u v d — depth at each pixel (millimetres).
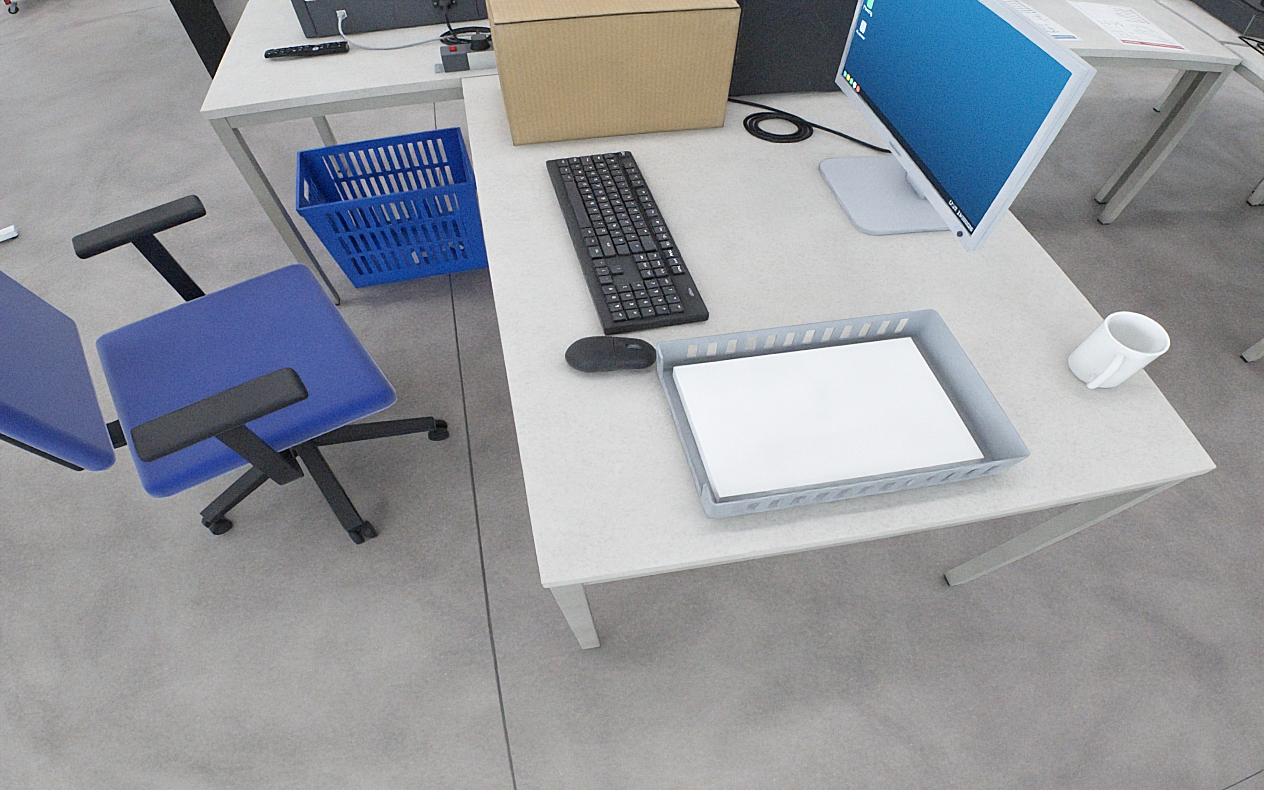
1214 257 2035
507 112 1084
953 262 973
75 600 1383
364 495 1545
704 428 773
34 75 2901
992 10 692
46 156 2429
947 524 770
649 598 1400
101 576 1418
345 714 1258
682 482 760
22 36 3262
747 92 1231
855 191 1053
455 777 1192
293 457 1170
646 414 815
